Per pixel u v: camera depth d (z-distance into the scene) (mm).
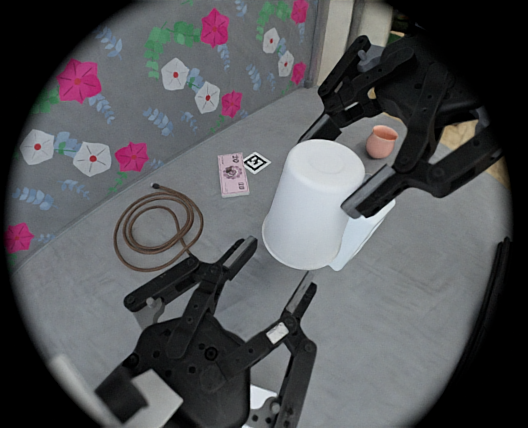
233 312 408
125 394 62
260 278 443
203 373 115
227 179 581
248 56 611
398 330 381
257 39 593
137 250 473
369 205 132
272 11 562
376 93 139
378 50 149
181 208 544
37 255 475
